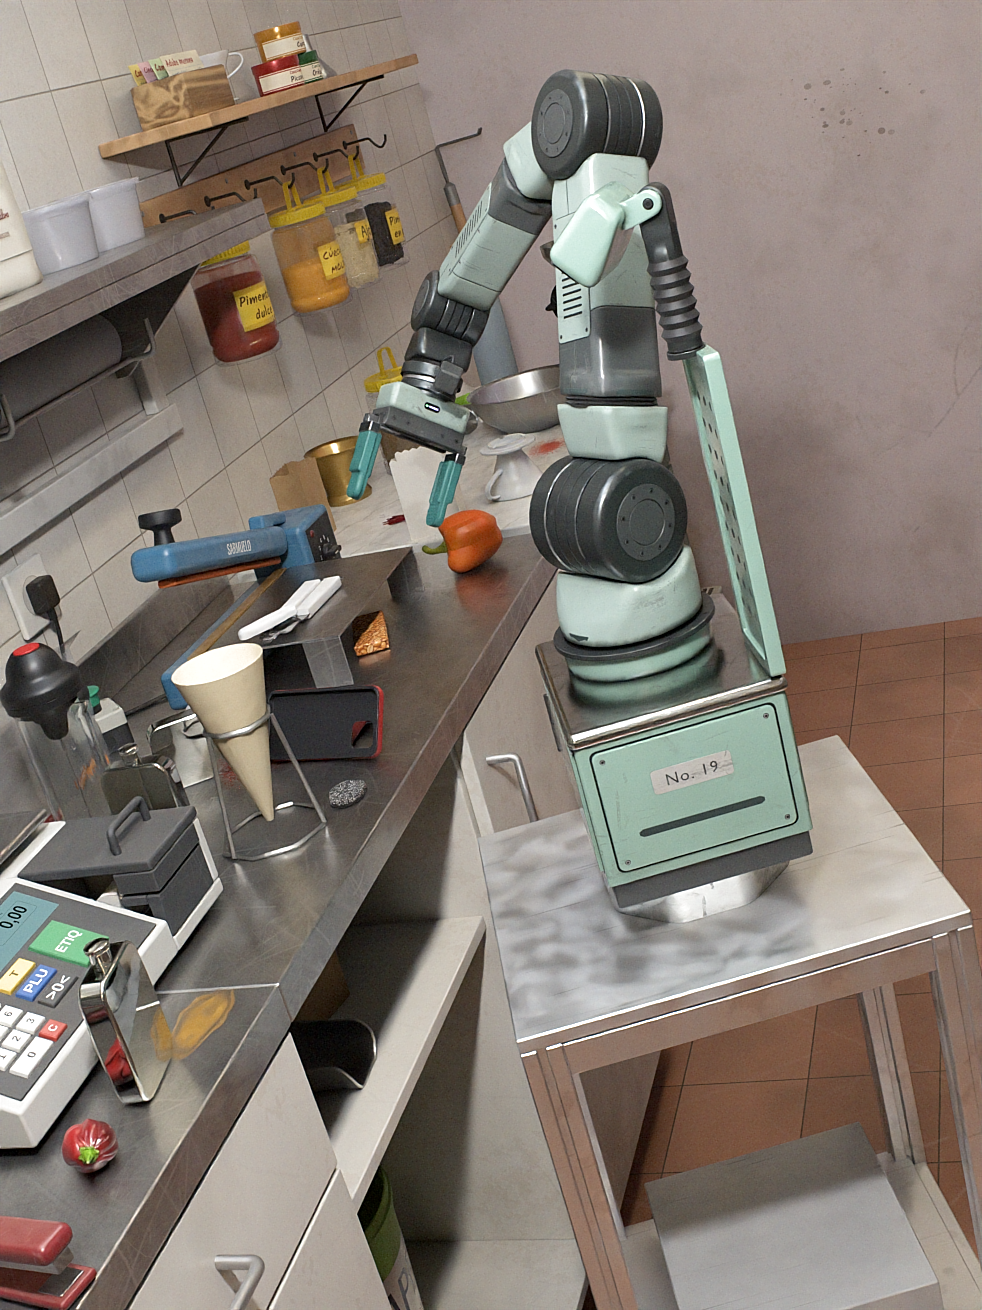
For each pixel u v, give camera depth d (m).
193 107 2.300
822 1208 1.839
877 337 3.645
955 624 3.849
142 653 2.206
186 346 2.468
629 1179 2.352
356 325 3.123
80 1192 1.134
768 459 3.827
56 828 1.499
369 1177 1.534
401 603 2.168
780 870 1.607
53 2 2.231
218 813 1.685
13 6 2.134
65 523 2.096
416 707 1.812
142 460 2.301
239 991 1.337
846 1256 1.761
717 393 1.362
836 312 3.645
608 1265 1.569
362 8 3.388
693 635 1.543
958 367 3.625
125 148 2.281
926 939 1.472
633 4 3.484
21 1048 1.225
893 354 3.651
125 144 2.279
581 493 1.505
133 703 2.080
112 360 2.038
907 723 3.446
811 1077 2.455
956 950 1.484
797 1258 1.778
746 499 1.396
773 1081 2.471
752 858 1.523
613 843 1.497
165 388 2.390
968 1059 1.519
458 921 1.918
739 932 1.532
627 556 1.504
